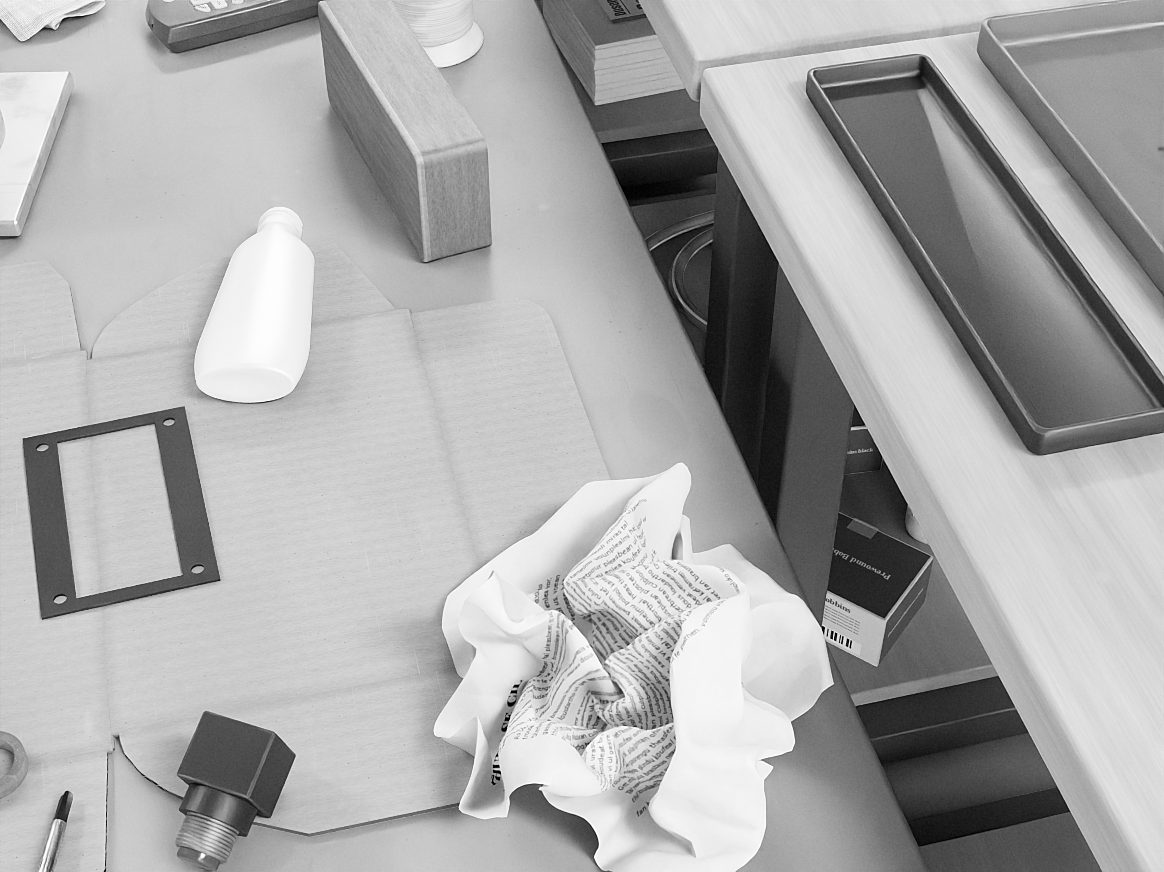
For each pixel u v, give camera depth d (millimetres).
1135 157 823
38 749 722
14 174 999
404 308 930
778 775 717
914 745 1457
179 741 725
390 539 808
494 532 811
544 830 698
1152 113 850
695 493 834
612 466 847
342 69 1015
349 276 949
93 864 682
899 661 1471
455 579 790
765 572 798
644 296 941
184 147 1043
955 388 710
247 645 763
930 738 1456
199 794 674
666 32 938
